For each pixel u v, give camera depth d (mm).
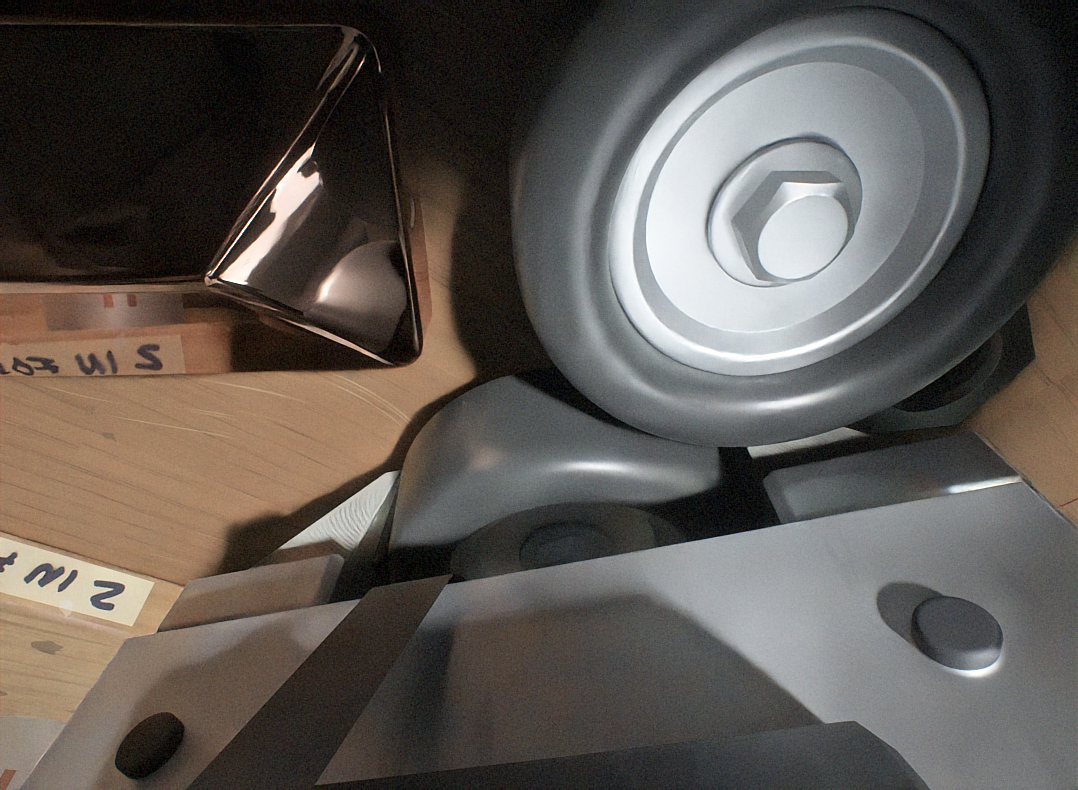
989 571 52
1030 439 145
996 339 104
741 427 75
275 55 71
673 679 51
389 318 95
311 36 71
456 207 100
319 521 109
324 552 98
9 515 143
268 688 62
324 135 75
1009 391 134
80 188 72
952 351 69
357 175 80
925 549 55
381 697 58
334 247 83
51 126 71
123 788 57
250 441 132
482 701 54
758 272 64
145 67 71
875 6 51
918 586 52
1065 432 144
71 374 100
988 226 62
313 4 79
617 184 56
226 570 161
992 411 138
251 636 69
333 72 72
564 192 54
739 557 60
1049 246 61
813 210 59
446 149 94
